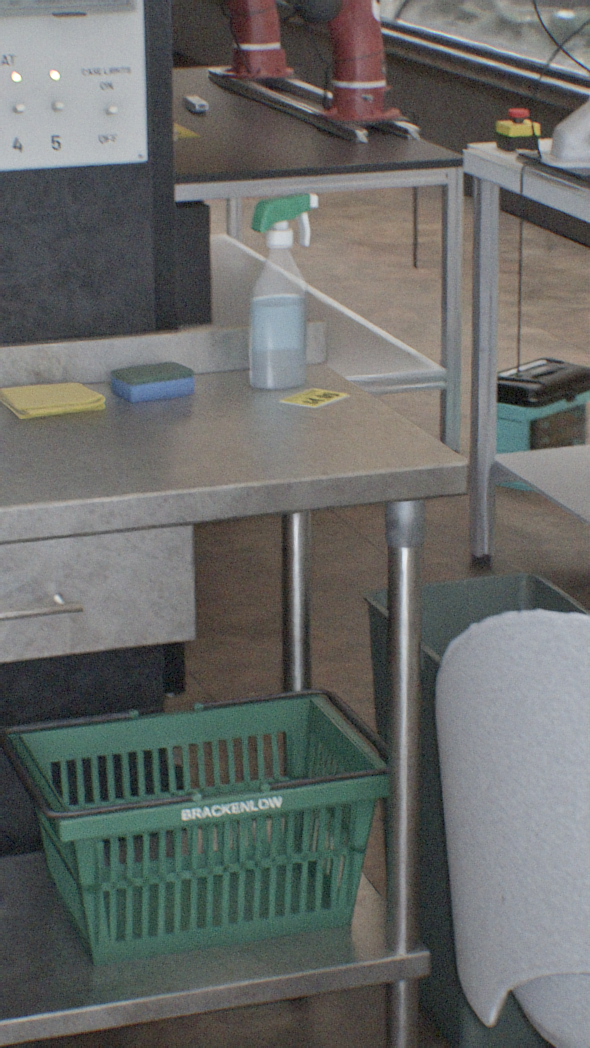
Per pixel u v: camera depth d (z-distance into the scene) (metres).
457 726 2.496
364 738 4.612
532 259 8.761
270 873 3.278
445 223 6.205
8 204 3.351
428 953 3.278
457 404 6.336
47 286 3.398
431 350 7.488
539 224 9.344
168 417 3.259
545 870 2.413
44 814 3.149
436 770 3.407
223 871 3.253
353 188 6.092
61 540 2.935
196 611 5.285
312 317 6.861
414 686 3.169
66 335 3.426
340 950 3.284
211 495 2.966
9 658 2.955
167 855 3.565
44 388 3.358
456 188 6.180
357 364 6.349
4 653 2.952
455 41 9.751
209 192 5.987
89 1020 3.147
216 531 5.812
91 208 3.388
